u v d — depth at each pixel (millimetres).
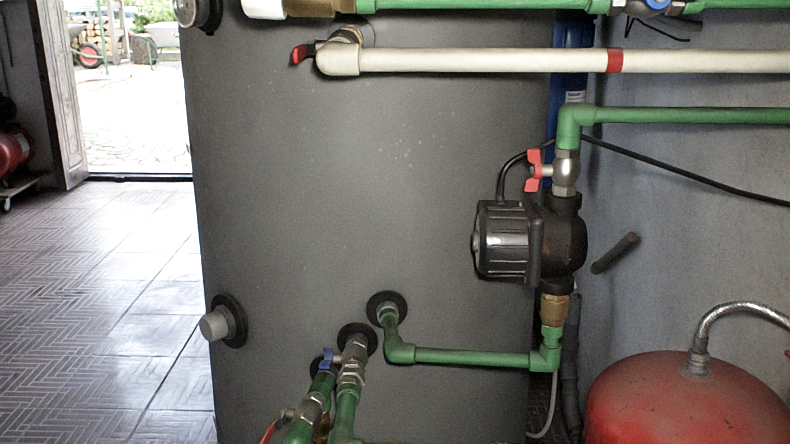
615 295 1900
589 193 2196
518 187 1180
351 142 1029
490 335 1227
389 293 1108
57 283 3360
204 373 2618
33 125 4670
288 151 1052
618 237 1878
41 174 4654
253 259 1150
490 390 1270
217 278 1242
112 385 2544
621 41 1870
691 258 1381
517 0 620
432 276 1121
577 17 1956
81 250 3749
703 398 901
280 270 1128
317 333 1145
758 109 844
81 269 3514
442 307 1147
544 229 872
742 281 1165
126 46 11036
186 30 1130
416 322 1140
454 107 1042
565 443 2234
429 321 1147
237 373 1271
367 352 1140
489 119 1082
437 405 1208
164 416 2369
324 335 1143
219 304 1235
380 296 1108
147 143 6016
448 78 1023
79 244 3829
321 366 1063
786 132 1031
